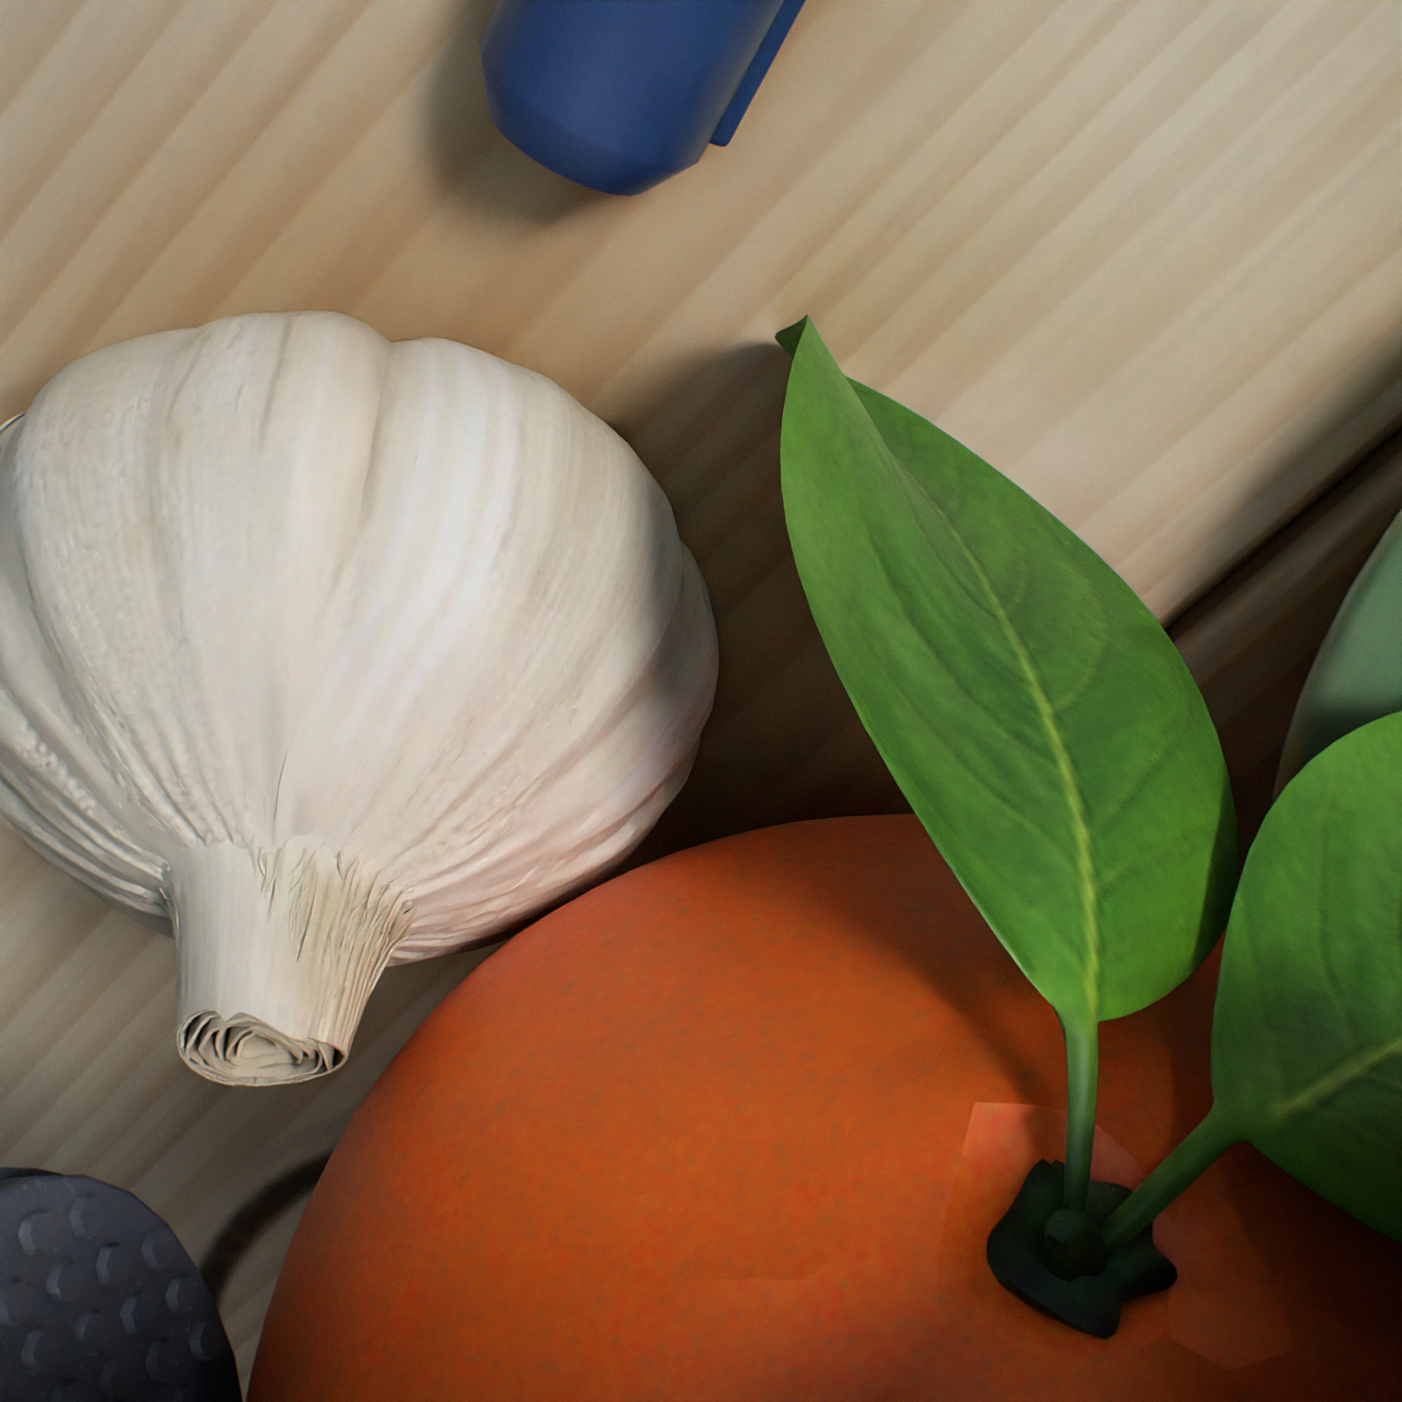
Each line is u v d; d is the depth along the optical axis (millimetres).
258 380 130
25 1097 216
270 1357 133
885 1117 113
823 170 153
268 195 159
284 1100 212
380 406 132
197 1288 142
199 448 128
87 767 135
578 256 158
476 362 138
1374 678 148
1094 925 113
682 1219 113
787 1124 114
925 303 157
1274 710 173
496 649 132
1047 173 151
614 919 138
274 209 159
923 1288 106
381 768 133
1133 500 164
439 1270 119
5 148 159
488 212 157
